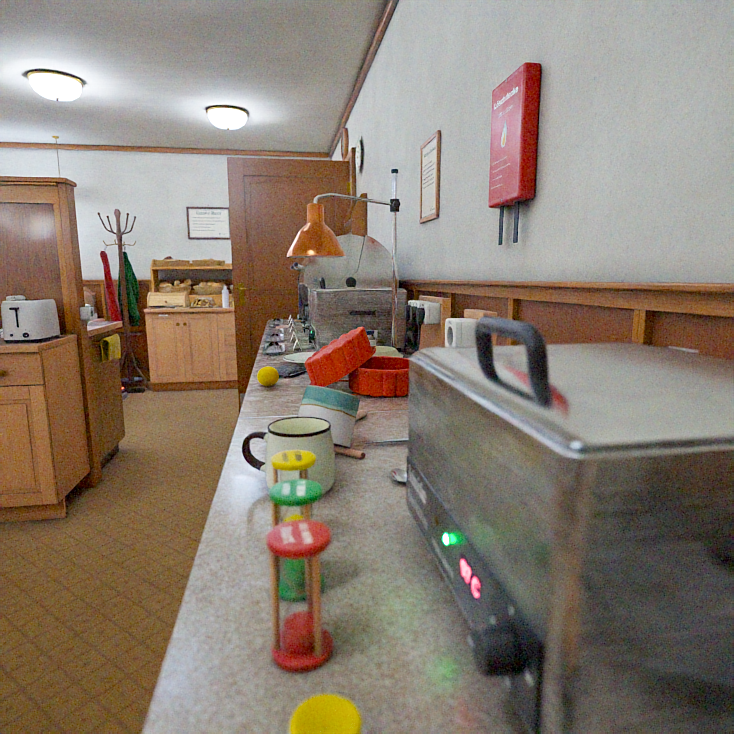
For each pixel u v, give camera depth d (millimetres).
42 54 3176
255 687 366
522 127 1196
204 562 527
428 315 1652
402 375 1239
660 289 782
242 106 4155
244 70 3435
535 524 291
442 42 1871
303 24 2815
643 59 858
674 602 277
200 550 550
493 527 351
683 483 265
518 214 1268
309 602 412
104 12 2679
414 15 2227
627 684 281
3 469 2344
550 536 275
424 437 518
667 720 290
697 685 290
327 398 817
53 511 2472
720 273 721
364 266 2291
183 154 5504
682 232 787
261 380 1347
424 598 466
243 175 3966
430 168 2037
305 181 4054
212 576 502
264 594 473
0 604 1828
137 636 1661
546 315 1187
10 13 2685
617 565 267
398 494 690
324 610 450
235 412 4427
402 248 2582
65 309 2672
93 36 2943
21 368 2282
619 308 930
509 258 1382
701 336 750
